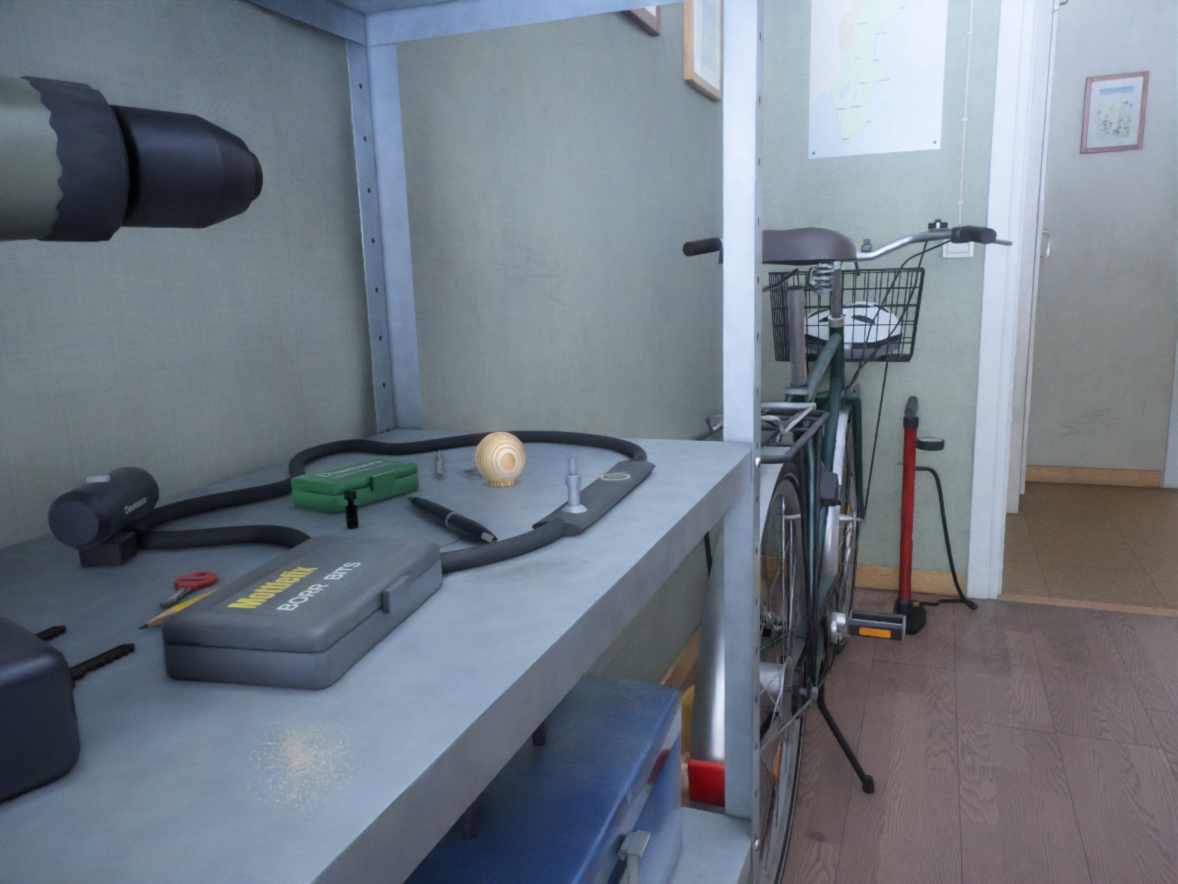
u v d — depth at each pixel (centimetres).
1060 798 170.9
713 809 101.8
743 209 80.5
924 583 276.1
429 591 45.5
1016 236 250.5
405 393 97.0
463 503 64.9
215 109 74.7
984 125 248.4
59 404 62.6
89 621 44.4
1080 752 186.4
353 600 38.5
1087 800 170.1
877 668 226.8
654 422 194.0
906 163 257.1
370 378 96.3
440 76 107.1
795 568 158.9
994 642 240.4
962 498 268.6
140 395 68.8
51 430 62.2
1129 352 389.8
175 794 29.1
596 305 158.5
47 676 29.2
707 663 103.6
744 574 86.9
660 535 55.5
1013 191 248.7
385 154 92.4
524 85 128.2
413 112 102.1
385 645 40.2
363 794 28.7
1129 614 256.9
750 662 88.4
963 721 199.8
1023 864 152.7
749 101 78.6
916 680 219.8
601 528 57.5
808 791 174.9
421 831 30.0
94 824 27.7
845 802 171.0
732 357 83.4
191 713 34.5
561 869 59.4
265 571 42.8
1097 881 148.3
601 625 45.6
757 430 82.3
